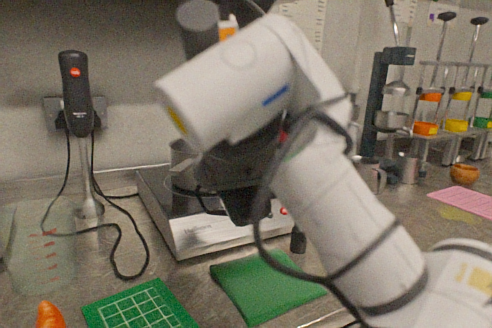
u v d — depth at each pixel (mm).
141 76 947
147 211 845
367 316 263
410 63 1092
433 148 1448
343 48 1270
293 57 254
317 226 251
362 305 256
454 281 241
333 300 555
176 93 230
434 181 1151
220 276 589
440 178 1185
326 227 248
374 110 1209
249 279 593
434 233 792
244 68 242
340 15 1218
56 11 808
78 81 702
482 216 891
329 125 245
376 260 240
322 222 248
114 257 647
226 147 307
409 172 1105
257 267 623
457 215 892
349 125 1016
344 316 544
